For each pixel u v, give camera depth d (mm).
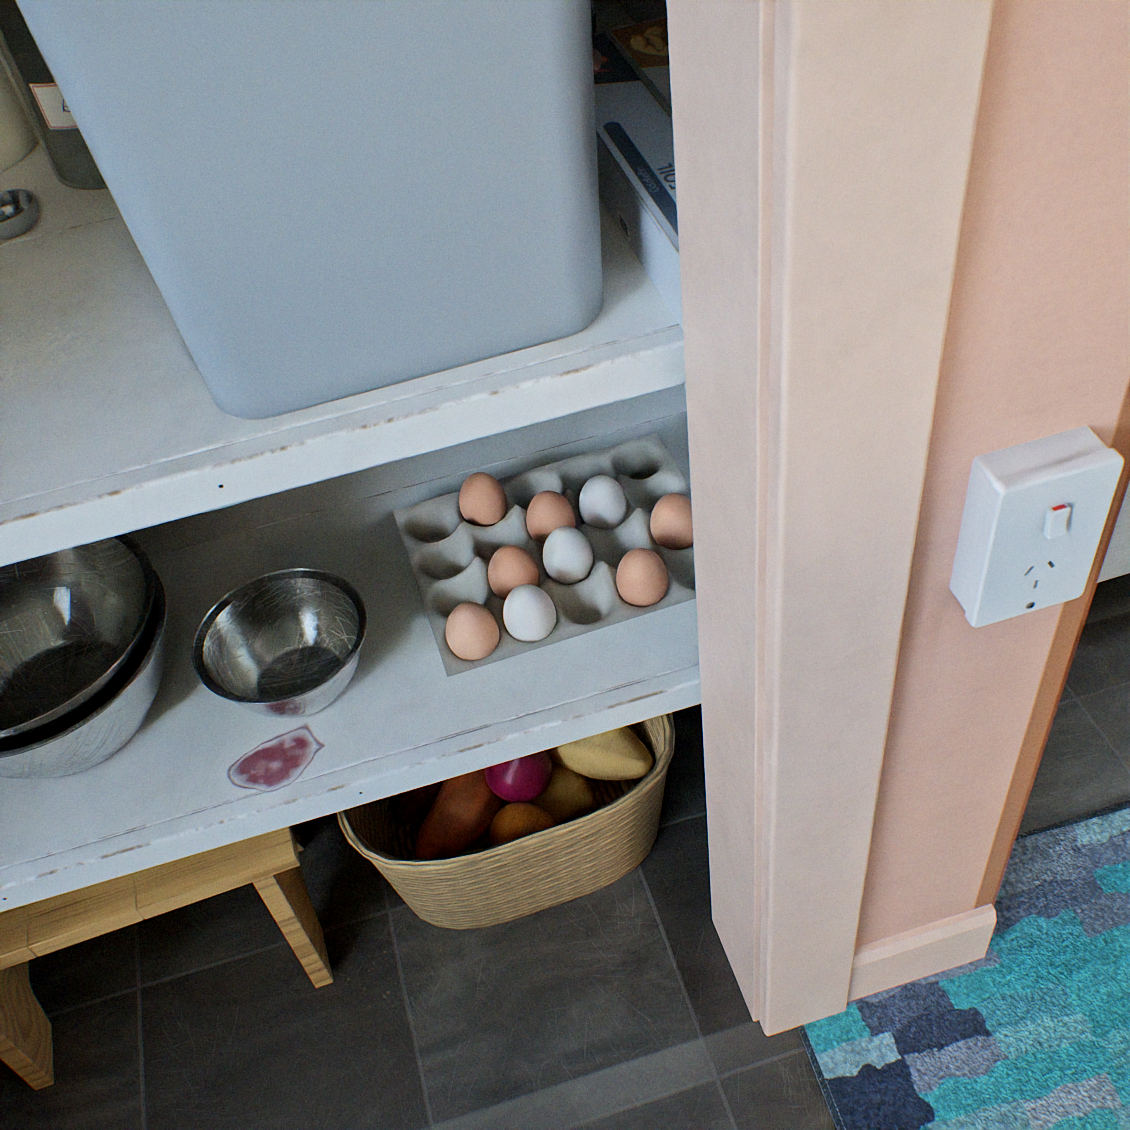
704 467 719
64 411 731
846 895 955
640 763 1216
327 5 542
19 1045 1121
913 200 500
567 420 1186
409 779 939
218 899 1289
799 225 494
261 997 1208
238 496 700
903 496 632
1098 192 549
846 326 539
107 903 1008
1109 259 580
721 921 1154
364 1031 1173
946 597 740
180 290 628
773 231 509
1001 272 567
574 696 956
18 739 859
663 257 713
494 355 715
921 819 940
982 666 807
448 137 605
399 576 1067
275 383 682
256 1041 1178
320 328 664
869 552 657
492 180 630
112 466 690
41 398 742
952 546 705
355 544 1101
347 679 951
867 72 453
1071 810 1250
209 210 596
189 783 940
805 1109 1080
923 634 761
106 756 945
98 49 527
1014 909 1179
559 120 617
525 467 1146
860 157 479
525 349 722
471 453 1169
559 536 992
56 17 516
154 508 689
